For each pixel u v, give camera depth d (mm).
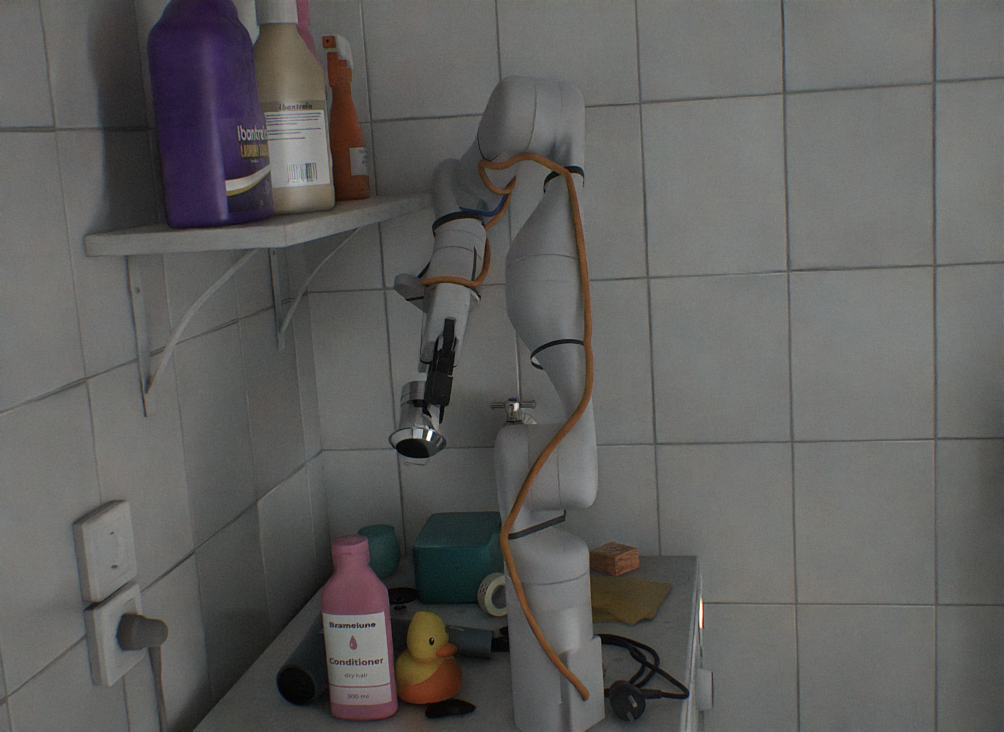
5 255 1145
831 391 1822
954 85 1715
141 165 1413
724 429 1861
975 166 1729
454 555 1716
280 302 1811
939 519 1827
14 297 1157
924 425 1806
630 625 1616
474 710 1404
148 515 1403
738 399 1849
